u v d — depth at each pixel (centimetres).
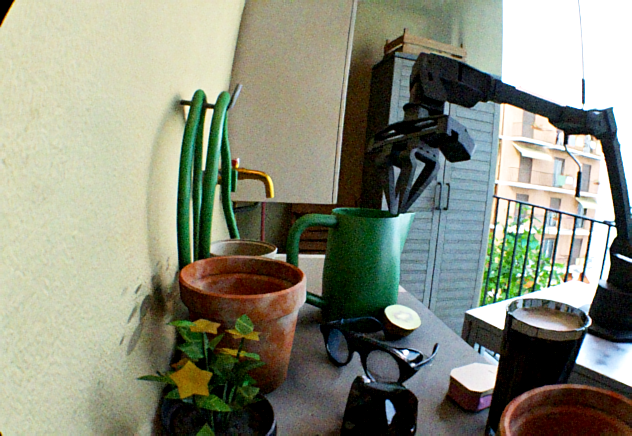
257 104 110.0
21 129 8.4
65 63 11.4
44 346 10.8
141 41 23.3
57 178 13.4
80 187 16.9
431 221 203.4
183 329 24.0
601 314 65.1
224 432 21.5
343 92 118.3
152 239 36.2
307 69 112.8
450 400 40.2
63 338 13.4
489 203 212.9
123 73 21.2
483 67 240.9
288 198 119.2
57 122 12.3
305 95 114.4
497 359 212.7
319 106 116.7
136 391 25.4
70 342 14.3
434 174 48.2
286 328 37.1
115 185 23.6
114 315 23.0
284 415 34.3
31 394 7.8
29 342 9.1
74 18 10.4
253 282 44.9
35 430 6.7
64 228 14.8
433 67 49.4
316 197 122.2
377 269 55.8
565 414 24.3
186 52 41.4
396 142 49.9
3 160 7.1
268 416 24.7
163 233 41.4
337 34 113.3
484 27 235.3
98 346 18.7
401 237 62.9
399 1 213.0
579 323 31.3
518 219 202.7
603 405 23.1
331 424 34.1
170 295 44.7
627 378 45.3
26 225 10.0
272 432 21.7
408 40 185.0
